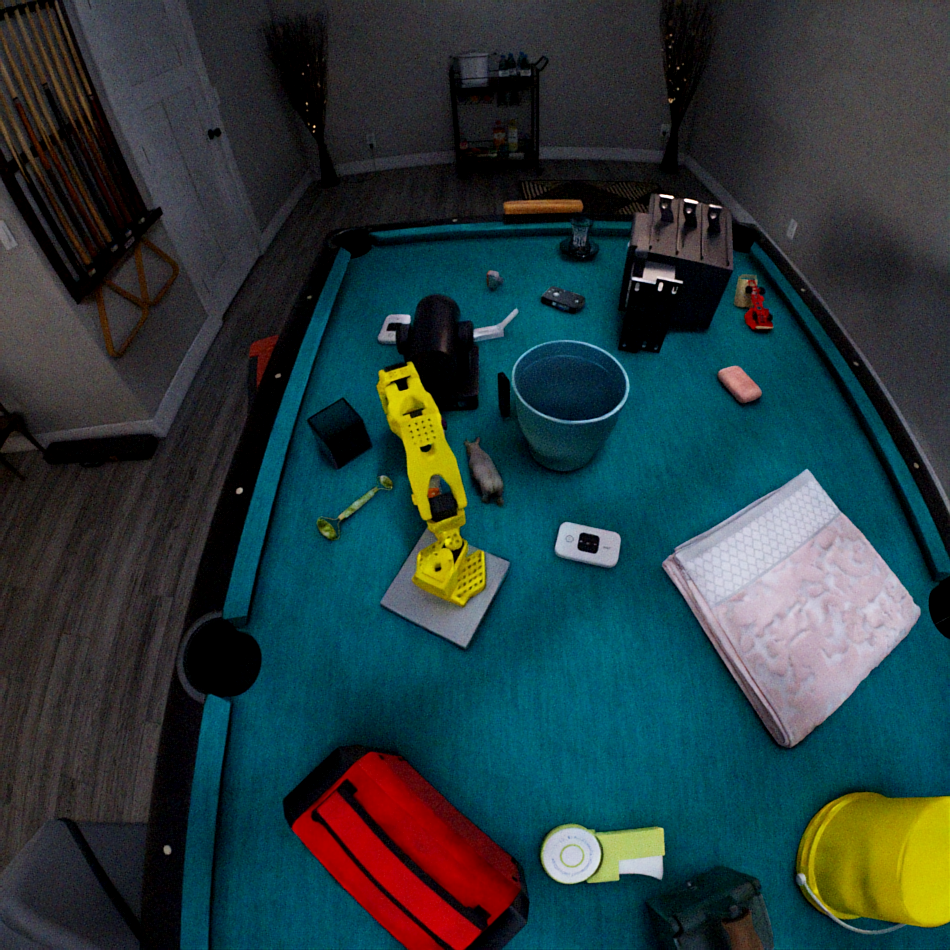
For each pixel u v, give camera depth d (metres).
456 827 0.410
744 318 1.027
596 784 0.524
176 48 1.631
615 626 0.645
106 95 1.280
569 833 0.472
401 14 2.582
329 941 0.419
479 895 0.332
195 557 1.603
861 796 0.421
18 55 0.794
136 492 1.803
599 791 0.518
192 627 0.636
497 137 3.296
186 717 0.561
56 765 1.135
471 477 0.812
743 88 2.327
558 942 0.409
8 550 1.669
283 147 3.086
